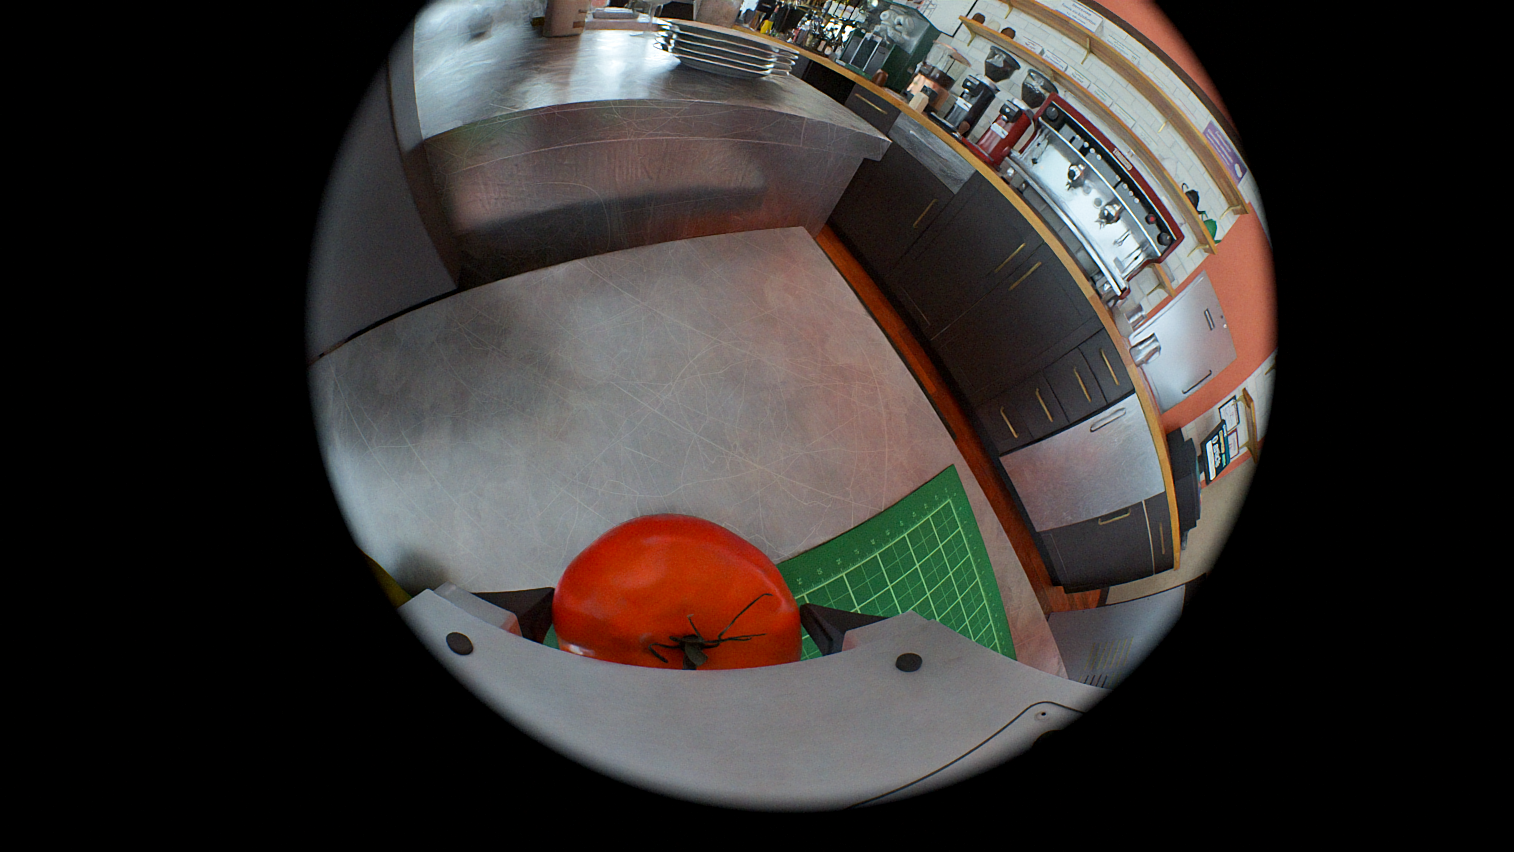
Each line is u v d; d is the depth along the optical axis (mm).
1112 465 678
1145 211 499
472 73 107
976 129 1335
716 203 257
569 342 144
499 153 105
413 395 76
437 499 61
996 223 1000
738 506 135
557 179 149
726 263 225
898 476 178
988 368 1185
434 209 84
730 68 211
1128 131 557
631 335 164
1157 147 506
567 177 153
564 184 155
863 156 297
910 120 1129
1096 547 693
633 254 196
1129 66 368
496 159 106
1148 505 493
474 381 104
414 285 88
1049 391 949
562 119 118
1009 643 108
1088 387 798
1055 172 865
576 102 116
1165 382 721
